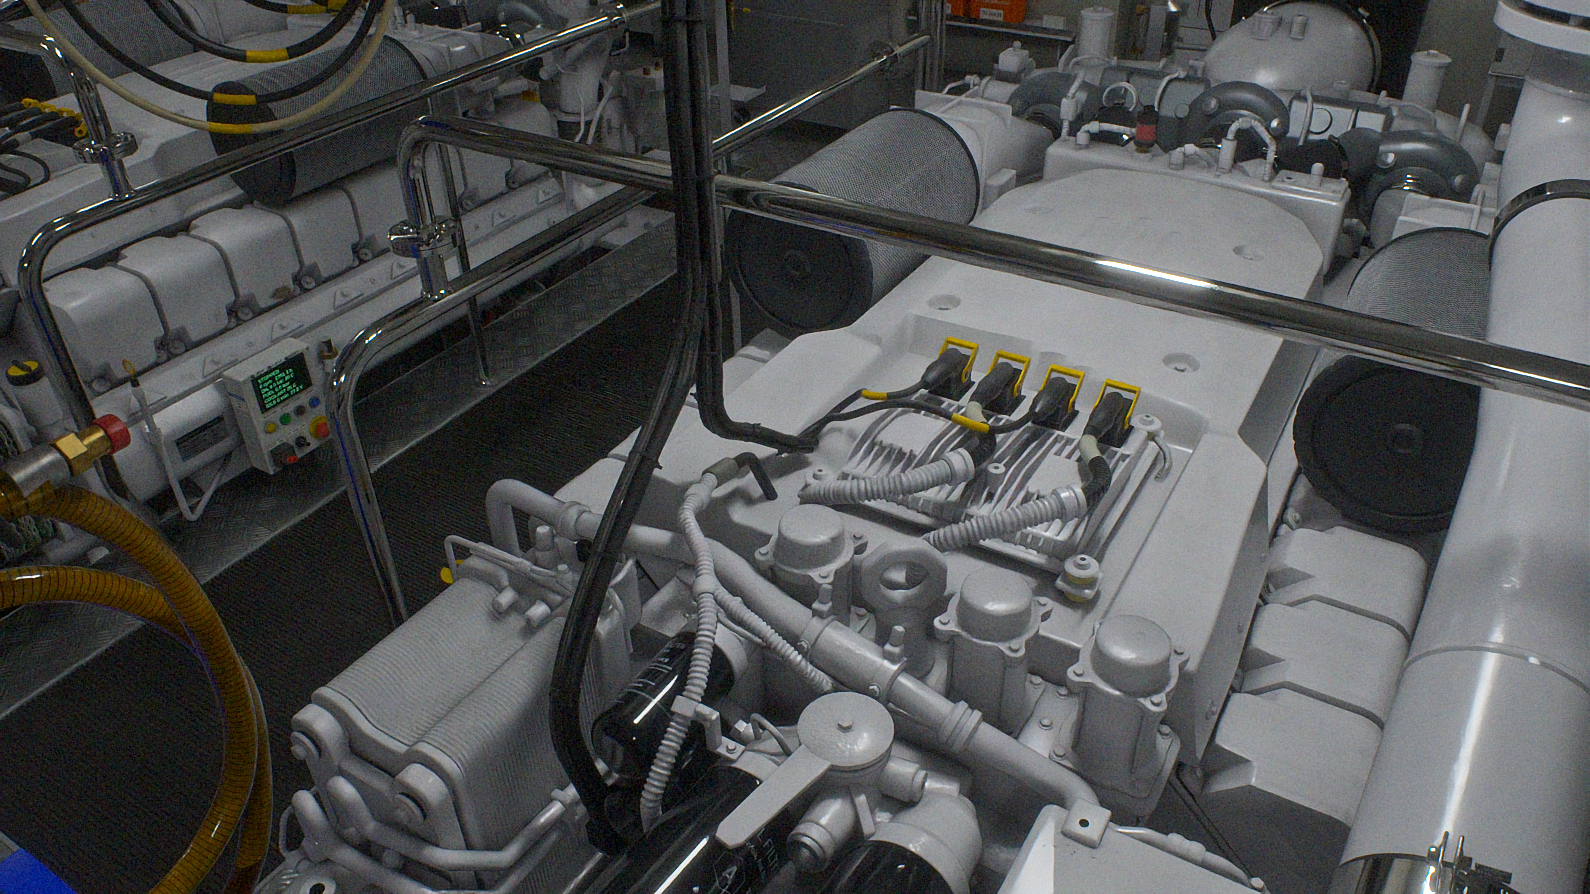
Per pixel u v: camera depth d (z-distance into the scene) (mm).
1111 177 2446
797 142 4996
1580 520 1128
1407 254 1916
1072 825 1129
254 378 2706
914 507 1586
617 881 1122
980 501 1546
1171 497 1586
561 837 1464
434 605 1522
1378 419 1688
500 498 1590
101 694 2358
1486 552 1141
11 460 838
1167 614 1405
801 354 1921
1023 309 1972
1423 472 1691
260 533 2792
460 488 2935
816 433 1747
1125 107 2719
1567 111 1773
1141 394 1772
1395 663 1544
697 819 1191
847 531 1474
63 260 2634
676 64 1308
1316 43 2744
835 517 1435
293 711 2311
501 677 1411
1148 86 2804
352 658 2440
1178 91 2783
